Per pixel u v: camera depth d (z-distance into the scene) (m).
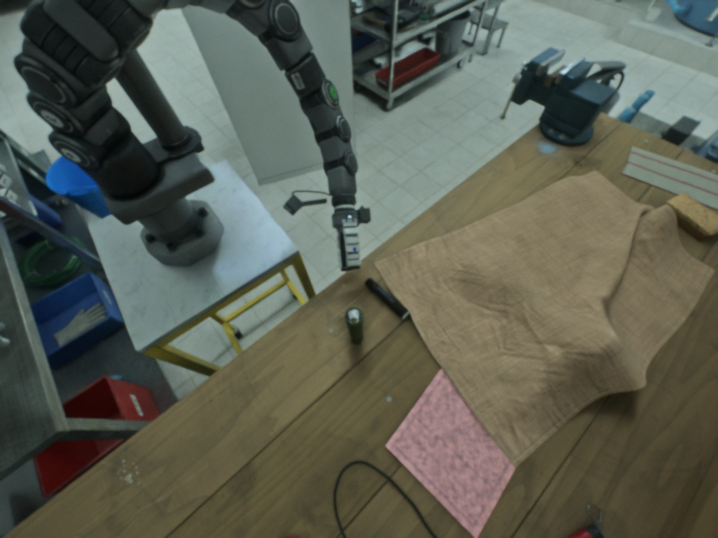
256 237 0.682
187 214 0.604
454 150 2.146
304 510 0.448
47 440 0.600
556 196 0.707
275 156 1.884
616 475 0.456
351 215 0.502
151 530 0.442
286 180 2.052
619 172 0.769
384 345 0.567
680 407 0.499
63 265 1.596
